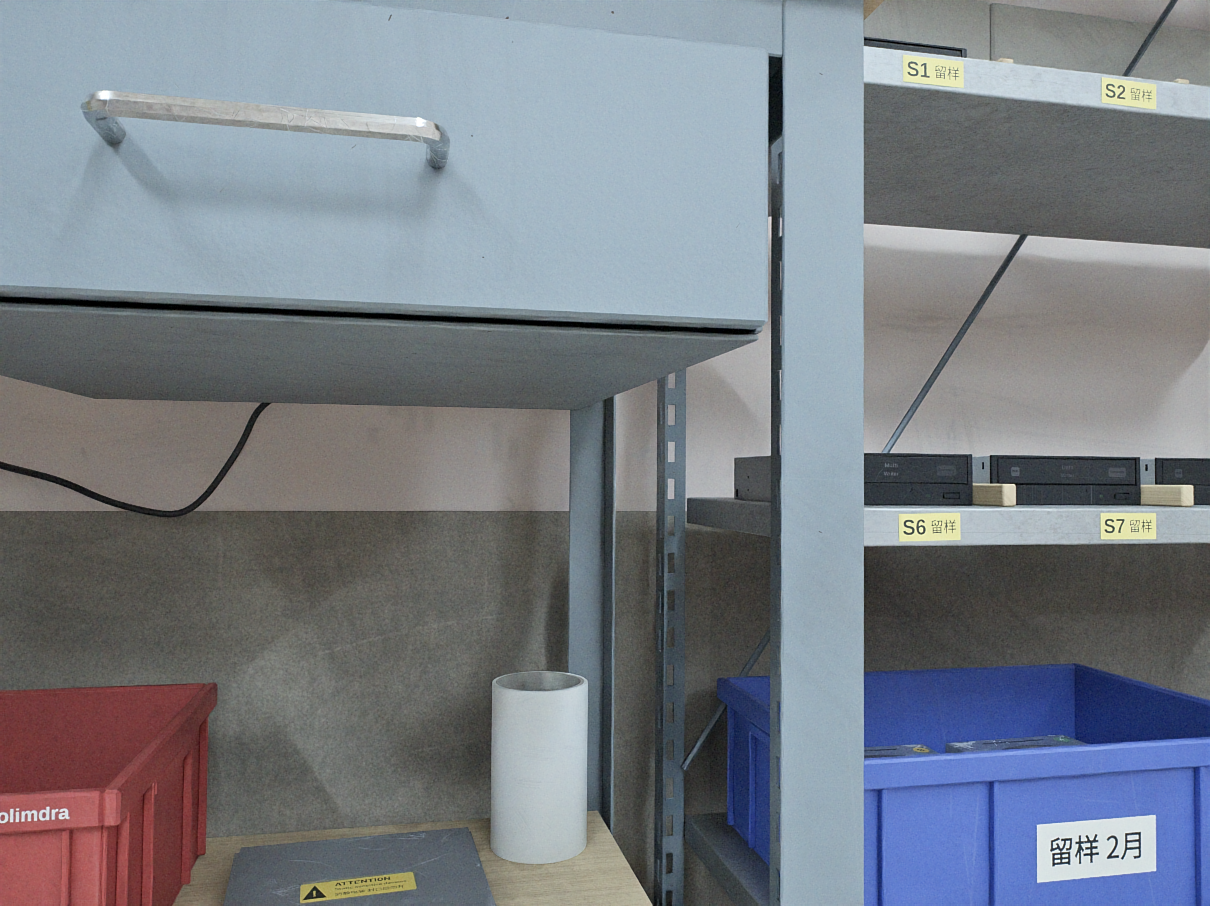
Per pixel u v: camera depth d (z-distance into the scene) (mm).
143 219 351
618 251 390
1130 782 750
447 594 1002
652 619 1050
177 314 367
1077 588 1170
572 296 385
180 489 952
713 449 1077
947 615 1130
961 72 697
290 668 965
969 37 1111
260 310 414
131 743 820
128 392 710
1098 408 1189
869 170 873
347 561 980
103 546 930
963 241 1154
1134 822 749
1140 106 731
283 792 961
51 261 343
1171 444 1212
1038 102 714
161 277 351
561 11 400
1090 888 740
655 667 1049
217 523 954
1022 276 1171
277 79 362
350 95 368
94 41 349
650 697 1047
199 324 386
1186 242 1127
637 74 394
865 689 1005
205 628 949
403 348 454
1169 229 1069
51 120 345
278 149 362
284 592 966
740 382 1086
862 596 423
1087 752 732
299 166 363
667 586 996
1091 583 1175
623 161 392
